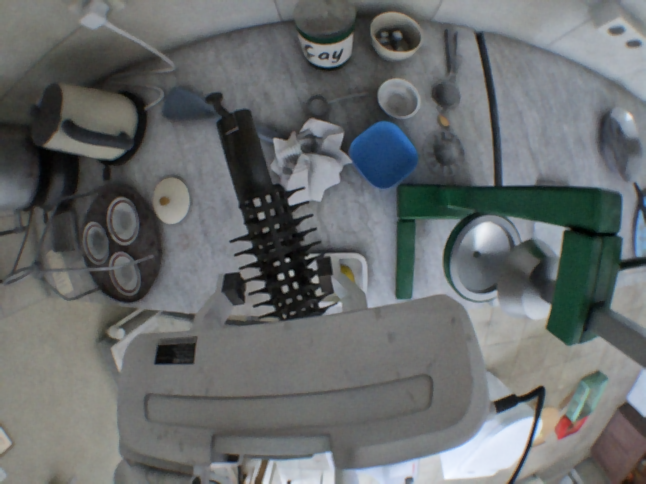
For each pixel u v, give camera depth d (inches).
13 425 13.34
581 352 53.35
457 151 14.98
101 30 10.34
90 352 30.38
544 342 54.14
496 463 39.36
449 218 16.27
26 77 10.34
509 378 57.68
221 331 5.14
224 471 13.68
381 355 4.22
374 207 17.75
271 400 4.12
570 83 12.75
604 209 3.73
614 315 3.53
